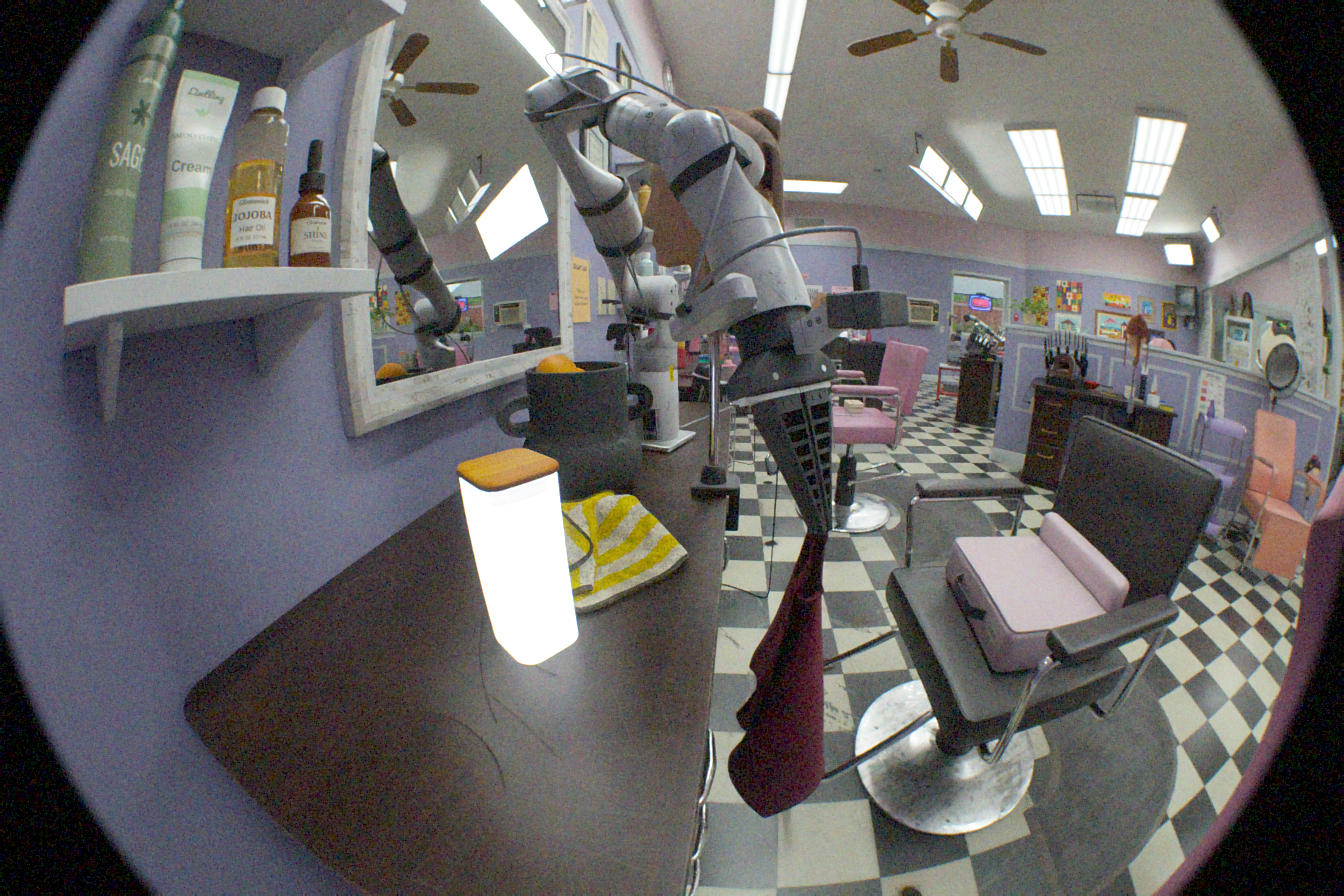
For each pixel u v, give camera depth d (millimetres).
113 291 75
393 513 499
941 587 806
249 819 144
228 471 255
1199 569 908
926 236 6676
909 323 7139
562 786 193
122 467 135
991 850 425
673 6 1963
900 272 6952
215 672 189
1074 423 2303
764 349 310
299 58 205
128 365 140
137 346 148
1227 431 912
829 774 625
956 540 812
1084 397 2055
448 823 152
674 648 323
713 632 341
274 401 313
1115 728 536
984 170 3998
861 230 6896
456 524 533
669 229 527
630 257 689
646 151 376
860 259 245
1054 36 1172
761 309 302
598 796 188
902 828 589
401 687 252
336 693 227
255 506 285
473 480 263
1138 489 524
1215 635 510
